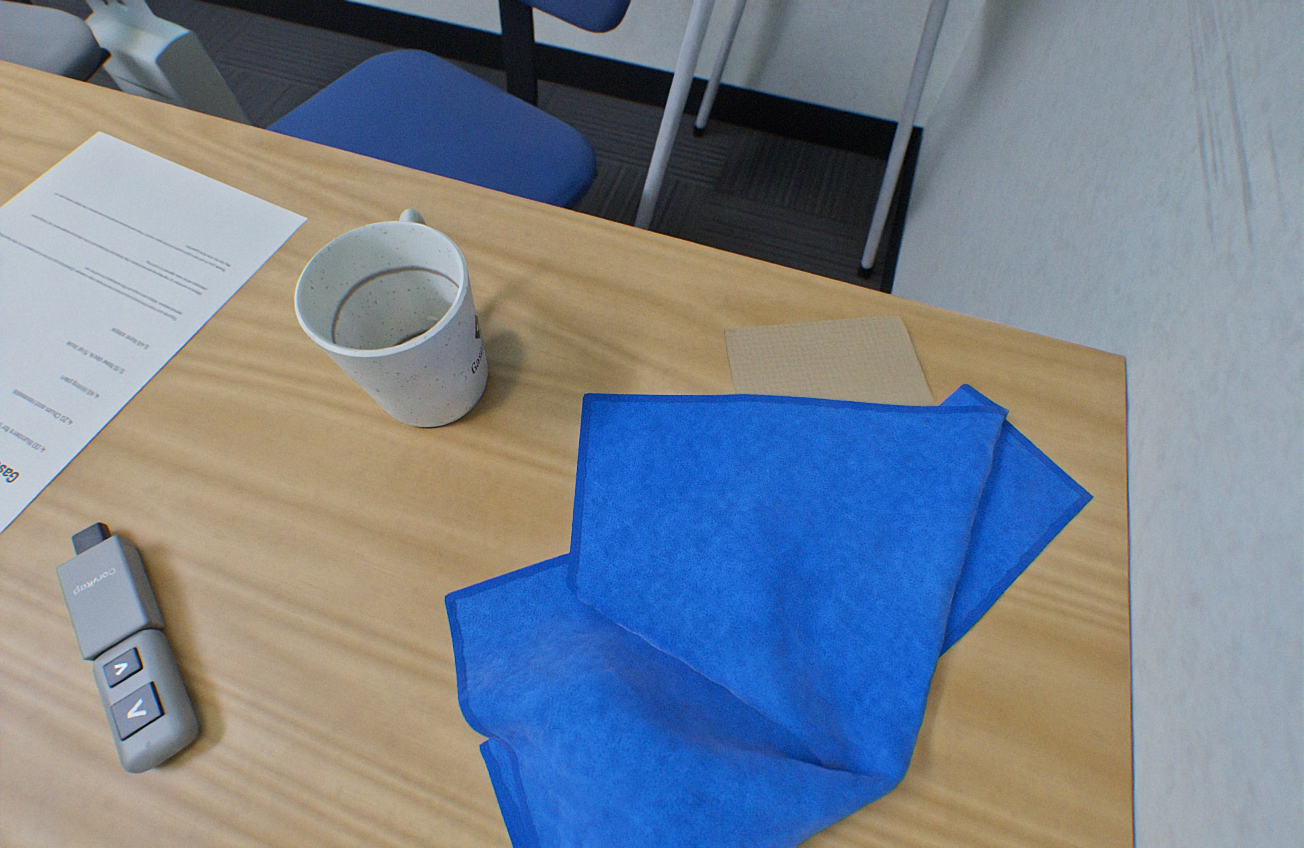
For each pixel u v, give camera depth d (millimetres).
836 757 280
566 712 262
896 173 1141
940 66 1327
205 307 410
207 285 419
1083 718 301
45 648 315
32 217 445
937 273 927
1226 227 344
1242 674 254
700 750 257
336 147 861
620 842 247
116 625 304
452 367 324
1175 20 467
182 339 399
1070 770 291
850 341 399
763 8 1346
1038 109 707
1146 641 310
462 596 325
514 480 356
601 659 287
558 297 416
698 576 323
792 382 385
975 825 282
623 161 1543
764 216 1461
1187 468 318
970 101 1058
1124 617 323
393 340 382
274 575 332
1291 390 272
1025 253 616
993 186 786
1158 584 314
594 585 321
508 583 328
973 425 358
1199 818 254
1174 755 274
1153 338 377
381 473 358
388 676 309
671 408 376
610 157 1549
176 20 1801
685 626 307
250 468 359
